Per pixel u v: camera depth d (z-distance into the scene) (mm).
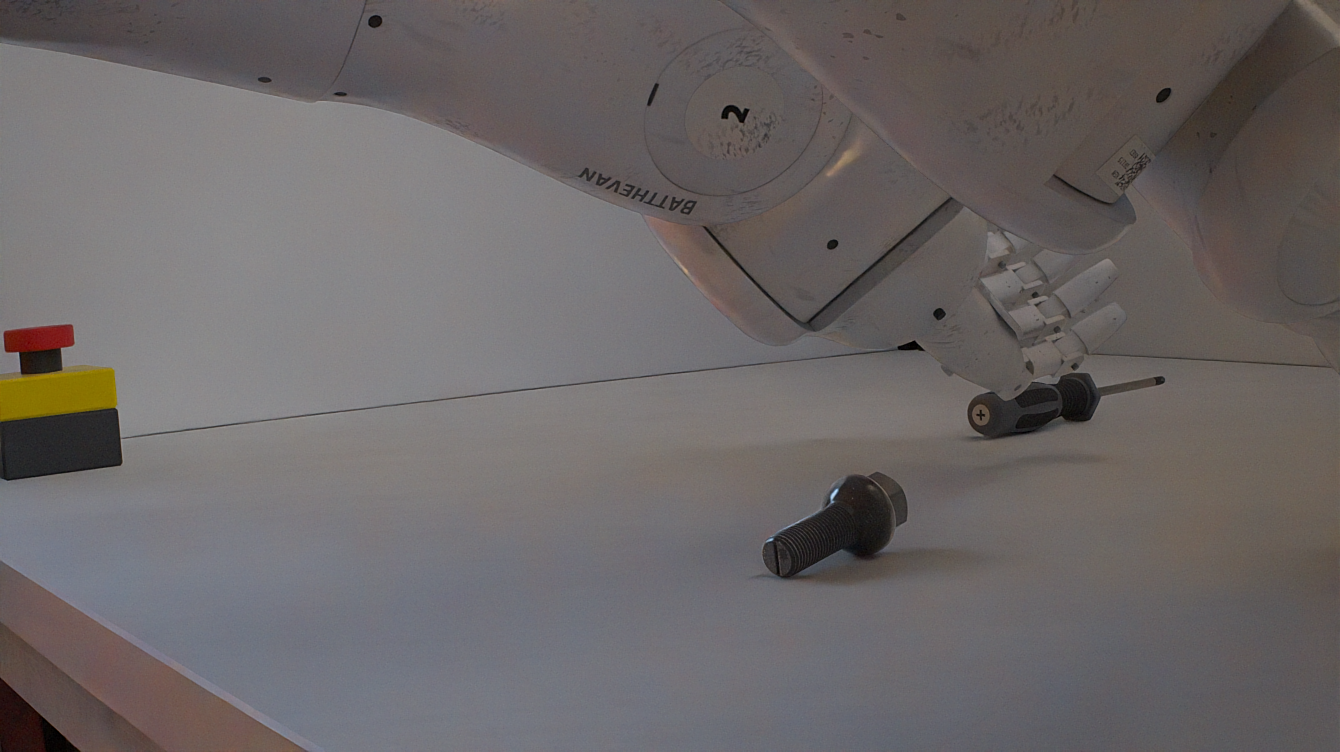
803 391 1140
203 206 1112
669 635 481
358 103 490
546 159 500
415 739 392
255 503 774
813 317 604
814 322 603
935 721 385
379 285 1189
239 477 867
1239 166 362
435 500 752
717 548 606
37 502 820
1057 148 325
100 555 658
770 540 546
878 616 490
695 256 555
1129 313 1287
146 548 669
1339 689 388
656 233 564
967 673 424
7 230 1041
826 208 552
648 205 514
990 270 783
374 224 1182
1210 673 410
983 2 287
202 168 1109
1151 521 612
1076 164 344
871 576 545
